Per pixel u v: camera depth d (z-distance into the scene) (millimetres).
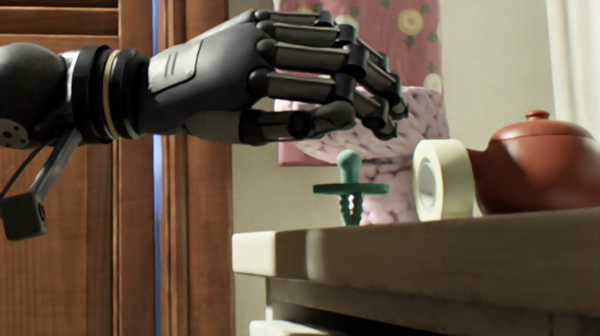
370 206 673
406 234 414
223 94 593
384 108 578
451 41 1199
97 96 642
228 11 1178
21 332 1174
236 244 753
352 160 617
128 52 652
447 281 373
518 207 660
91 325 1181
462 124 1181
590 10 1118
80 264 1191
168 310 1124
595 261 276
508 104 1188
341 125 553
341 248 500
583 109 1129
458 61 1195
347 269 490
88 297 1186
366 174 682
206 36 646
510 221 326
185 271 1124
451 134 1178
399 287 422
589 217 280
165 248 1144
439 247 381
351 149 677
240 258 738
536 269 308
